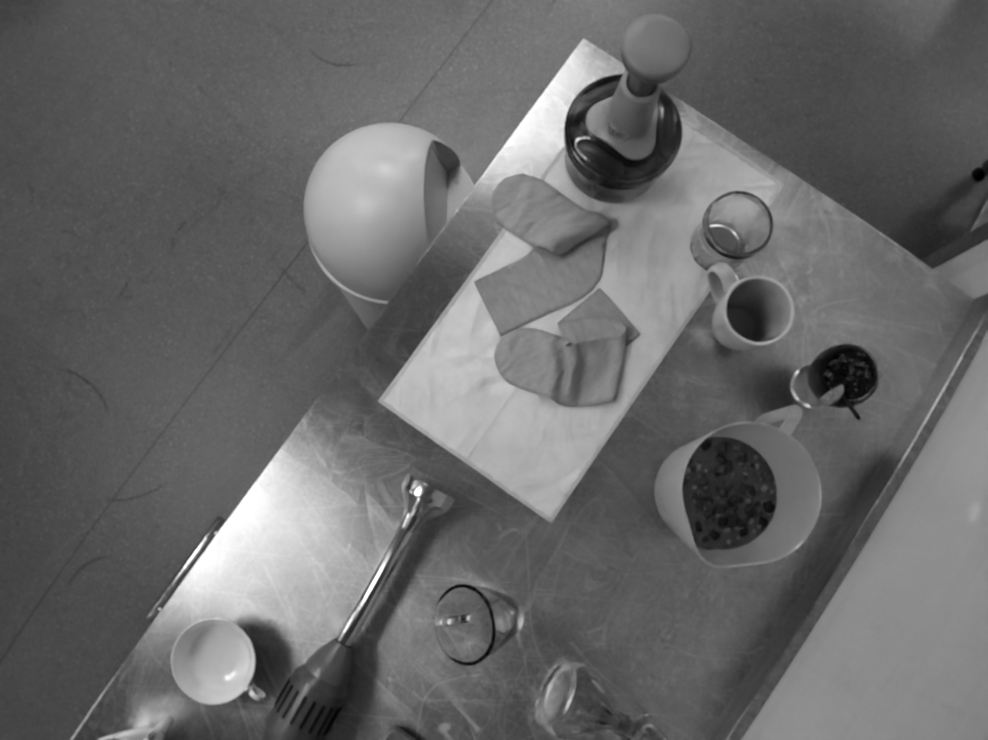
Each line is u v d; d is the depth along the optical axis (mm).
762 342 975
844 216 1103
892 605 832
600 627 1024
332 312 2000
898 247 1098
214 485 1938
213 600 1027
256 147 2060
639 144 992
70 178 2047
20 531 1919
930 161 2065
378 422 1060
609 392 1055
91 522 1923
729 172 1111
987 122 2084
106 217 2032
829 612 955
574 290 1083
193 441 1953
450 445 1055
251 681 979
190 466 1944
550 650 1020
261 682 1012
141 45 2101
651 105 915
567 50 2102
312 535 1039
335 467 1051
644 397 1066
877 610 855
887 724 701
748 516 970
